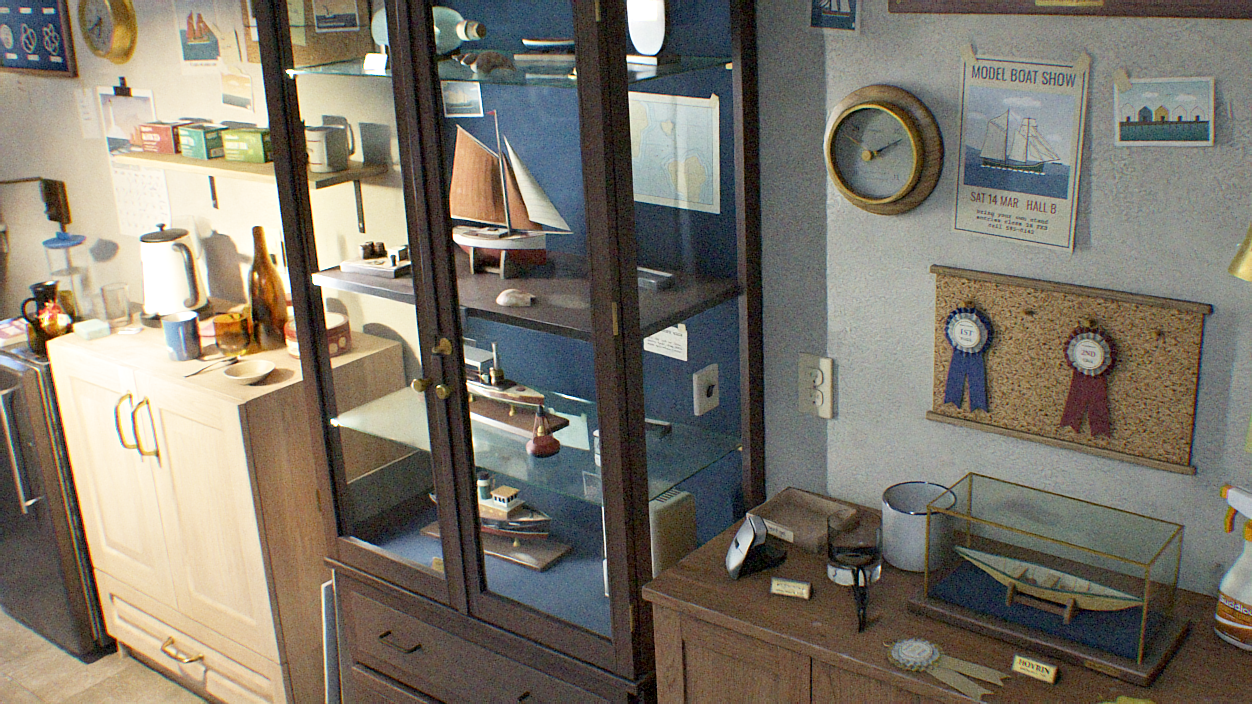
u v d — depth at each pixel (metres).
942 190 2.017
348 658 2.794
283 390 2.686
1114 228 1.862
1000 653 1.795
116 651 3.396
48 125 3.710
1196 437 1.871
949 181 2.005
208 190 3.276
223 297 3.369
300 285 2.429
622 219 1.931
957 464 2.139
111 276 3.715
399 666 2.589
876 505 2.264
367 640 2.635
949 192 2.010
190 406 2.721
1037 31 1.850
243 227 3.223
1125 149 1.819
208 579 2.893
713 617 1.949
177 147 3.098
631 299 1.980
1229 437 1.840
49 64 3.588
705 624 1.981
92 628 3.321
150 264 3.096
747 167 2.178
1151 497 1.941
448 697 2.518
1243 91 1.697
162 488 2.905
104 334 3.078
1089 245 1.893
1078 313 1.921
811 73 2.102
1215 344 1.816
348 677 2.810
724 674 1.997
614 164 1.898
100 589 3.279
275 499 2.714
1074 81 1.836
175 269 3.105
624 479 2.044
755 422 2.332
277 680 2.824
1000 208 1.961
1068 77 1.840
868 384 2.204
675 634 2.028
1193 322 1.815
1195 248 1.796
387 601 2.554
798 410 2.312
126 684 3.242
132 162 3.094
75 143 3.638
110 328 3.144
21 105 3.781
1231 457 1.846
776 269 2.255
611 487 2.061
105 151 3.544
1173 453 1.888
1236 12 1.659
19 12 3.618
